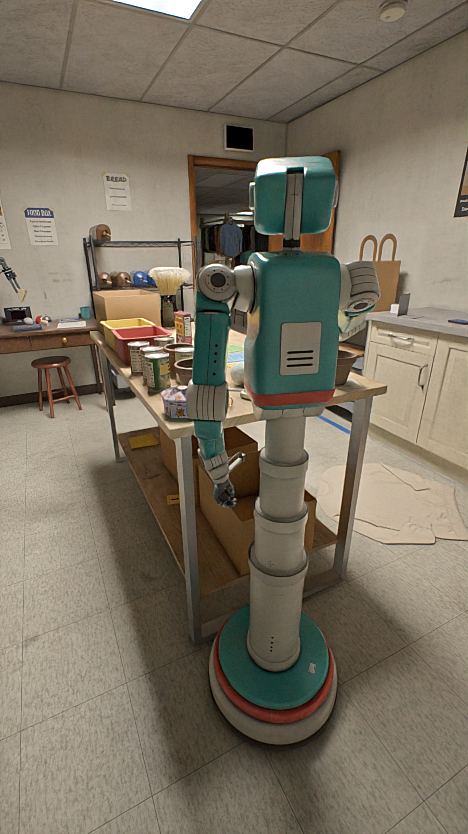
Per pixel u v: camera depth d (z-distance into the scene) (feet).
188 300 12.699
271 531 2.973
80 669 4.092
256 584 3.280
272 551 3.062
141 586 5.112
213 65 8.320
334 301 2.327
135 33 7.087
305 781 3.196
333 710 3.623
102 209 10.698
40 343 9.533
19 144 9.436
